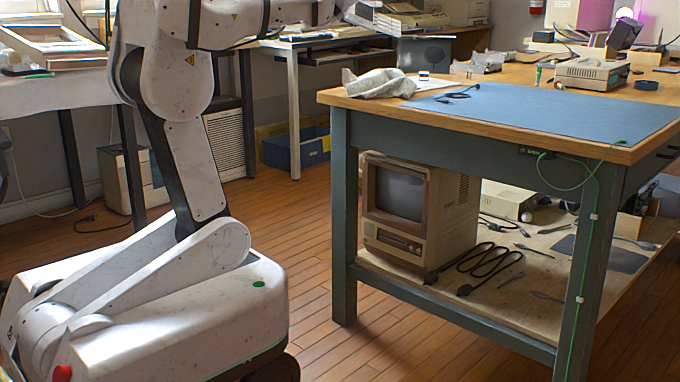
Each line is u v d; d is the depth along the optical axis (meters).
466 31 4.481
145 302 1.303
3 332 1.387
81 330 1.176
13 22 2.455
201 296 1.326
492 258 1.797
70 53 2.007
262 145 3.455
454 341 1.794
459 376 1.639
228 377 1.320
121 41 1.285
